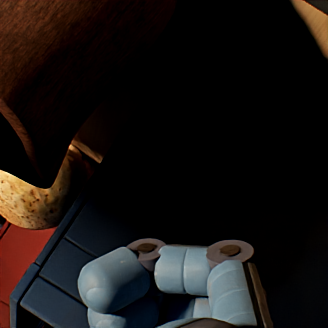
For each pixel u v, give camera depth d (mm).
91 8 431
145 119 636
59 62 426
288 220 628
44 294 579
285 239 622
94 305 218
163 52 654
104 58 446
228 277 208
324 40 533
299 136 649
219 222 618
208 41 606
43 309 576
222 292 204
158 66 676
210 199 623
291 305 606
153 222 610
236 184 630
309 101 601
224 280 208
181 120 640
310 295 611
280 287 609
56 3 422
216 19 578
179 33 618
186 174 626
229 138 642
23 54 414
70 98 439
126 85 735
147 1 453
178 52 641
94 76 447
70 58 429
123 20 445
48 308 577
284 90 606
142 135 631
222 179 630
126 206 610
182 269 220
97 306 217
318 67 561
